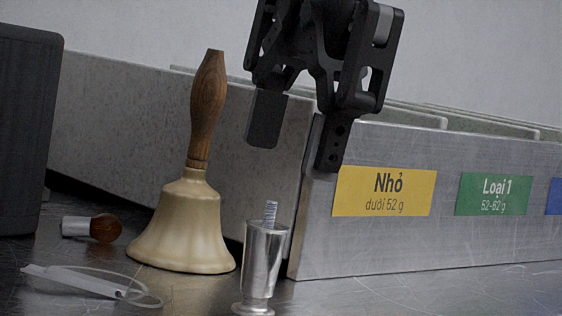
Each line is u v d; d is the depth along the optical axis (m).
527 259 0.936
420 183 0.772
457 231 0.829
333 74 0.524
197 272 0.652
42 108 0.661
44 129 0.668
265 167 0.709
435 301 0.697
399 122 0.832
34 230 0.684
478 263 0.868
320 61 0.517
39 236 0.684
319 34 0.523
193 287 0.616
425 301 0.691
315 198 0.679
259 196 0.712
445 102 1.917
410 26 1.780
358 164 0.707
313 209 0.680
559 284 0.850
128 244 0.708
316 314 0.602
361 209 0.721
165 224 0.665
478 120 0.972
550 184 0.940
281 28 0.561
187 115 0.774
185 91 0.777
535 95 2.180
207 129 0.674
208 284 0.630
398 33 0.499
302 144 0.683
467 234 0.843
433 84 1.873
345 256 0.719
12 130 0.644
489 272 0.849
